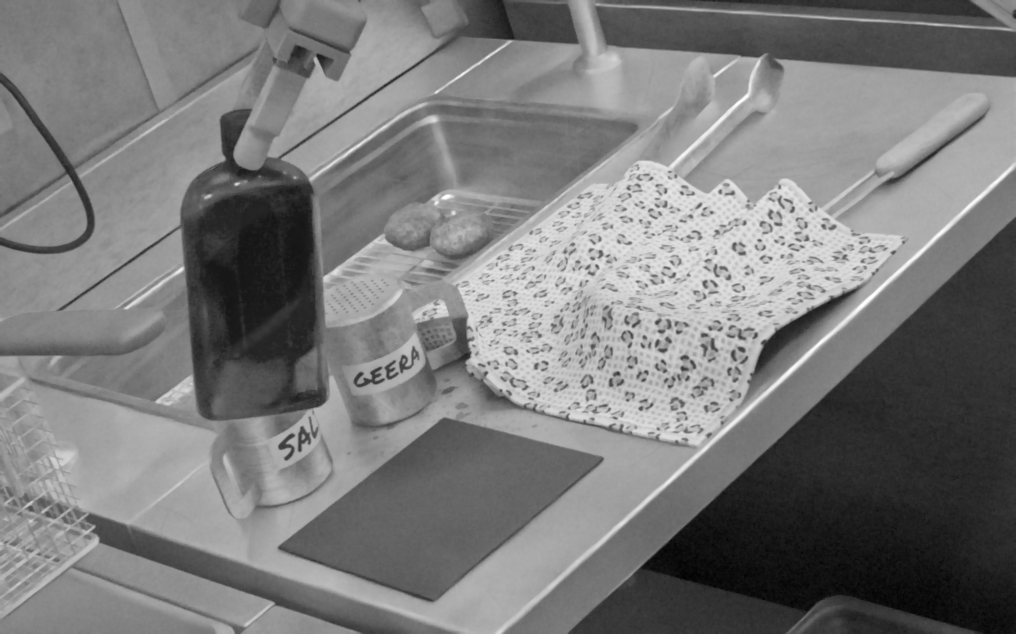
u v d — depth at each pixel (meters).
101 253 2.239
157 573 1.744
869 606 2.412
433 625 1.584
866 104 2.075
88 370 2.143
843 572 2.679
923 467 2.497
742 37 2.349
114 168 2.238
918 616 2.370
